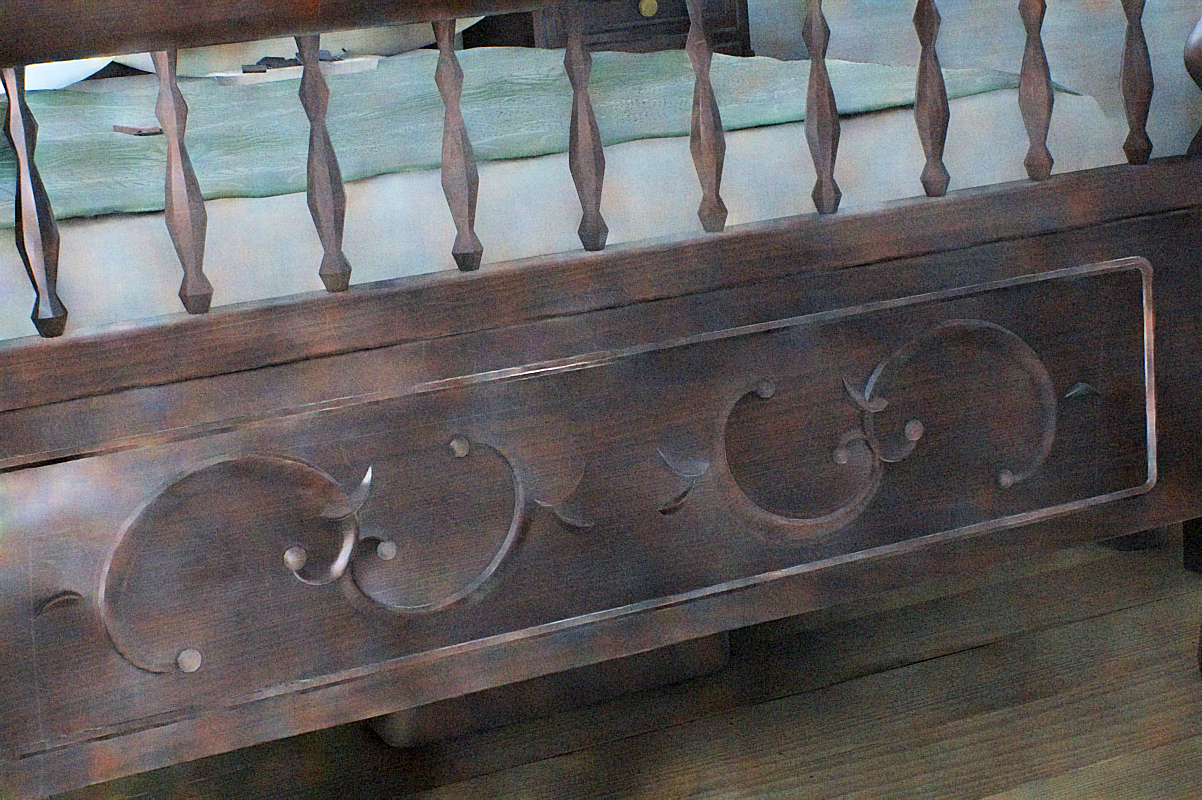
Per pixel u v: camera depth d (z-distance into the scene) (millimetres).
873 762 1767
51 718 1335
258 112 2101
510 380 1423
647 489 1485
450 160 1385
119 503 1329
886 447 1562
